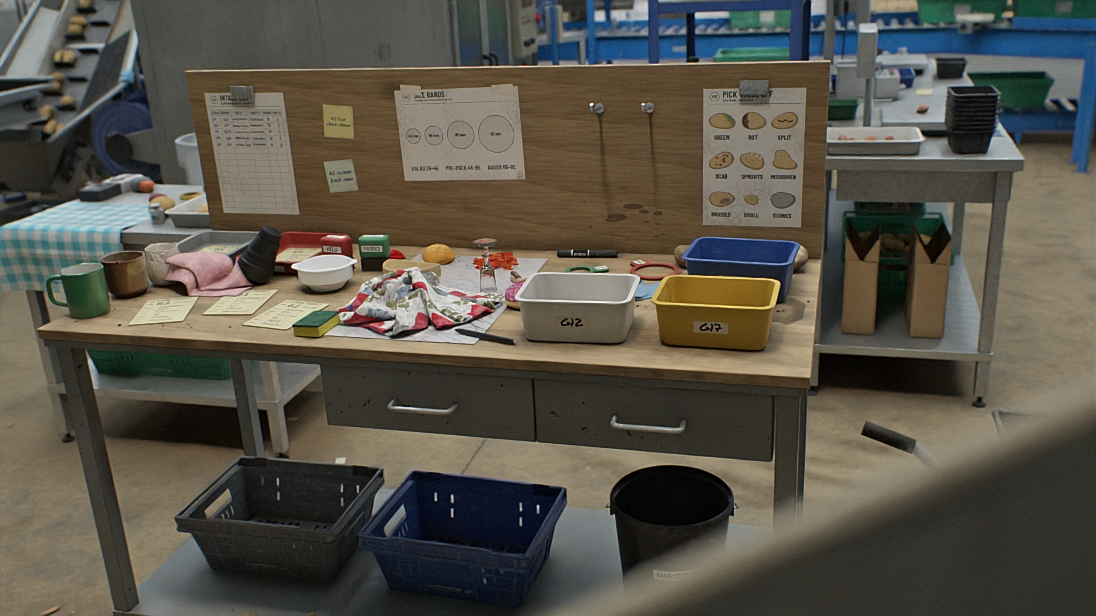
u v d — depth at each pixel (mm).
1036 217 5634
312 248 2522
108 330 2057
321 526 2601
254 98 2485
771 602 261
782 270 1978
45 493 3307
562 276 1981
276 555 2389
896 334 3665
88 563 2917
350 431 3607
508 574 2217
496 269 2298
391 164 2450
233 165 2564
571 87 2271
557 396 1848
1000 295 4545
